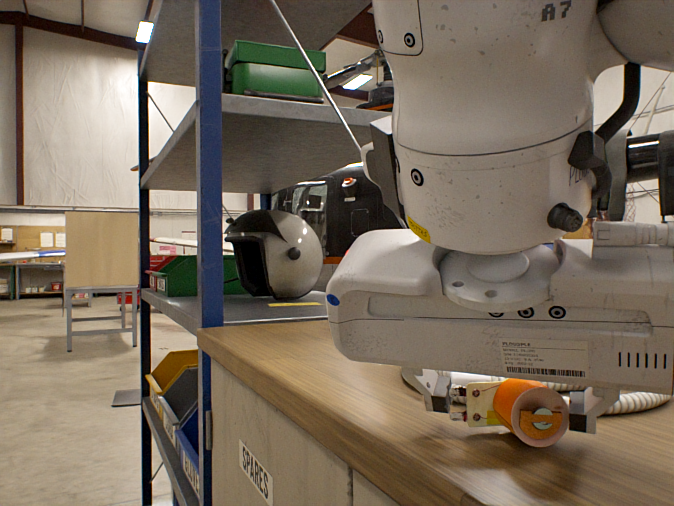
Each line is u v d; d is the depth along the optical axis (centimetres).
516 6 18.7
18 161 1460.6
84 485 250.5
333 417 39.3
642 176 430.3
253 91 104.4
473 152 21.7
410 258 29.9
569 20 19.6
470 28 19.3
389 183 27.7
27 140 1489.7
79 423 344.7
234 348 67.8
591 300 26.3
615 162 424.6
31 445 304.9
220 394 81.3
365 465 34.7
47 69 1510.4
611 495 25.6
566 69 20.9
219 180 95.6
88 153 1553.3
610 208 421.9
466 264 29.9
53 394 419.0
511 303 26.5
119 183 1585.5
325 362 58.3
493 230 23.2
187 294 159.4
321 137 117.2
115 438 315.3
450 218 23.8
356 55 1600.9
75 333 610.5
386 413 39.3
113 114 1580.8
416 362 32.6
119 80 1587.9
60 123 1523.9
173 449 147.1
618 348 27.2
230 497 76.1
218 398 82.6
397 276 28.8
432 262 29.2
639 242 25.3
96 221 618.2
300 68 112.2
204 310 94.3
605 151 434.7
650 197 1183.5
